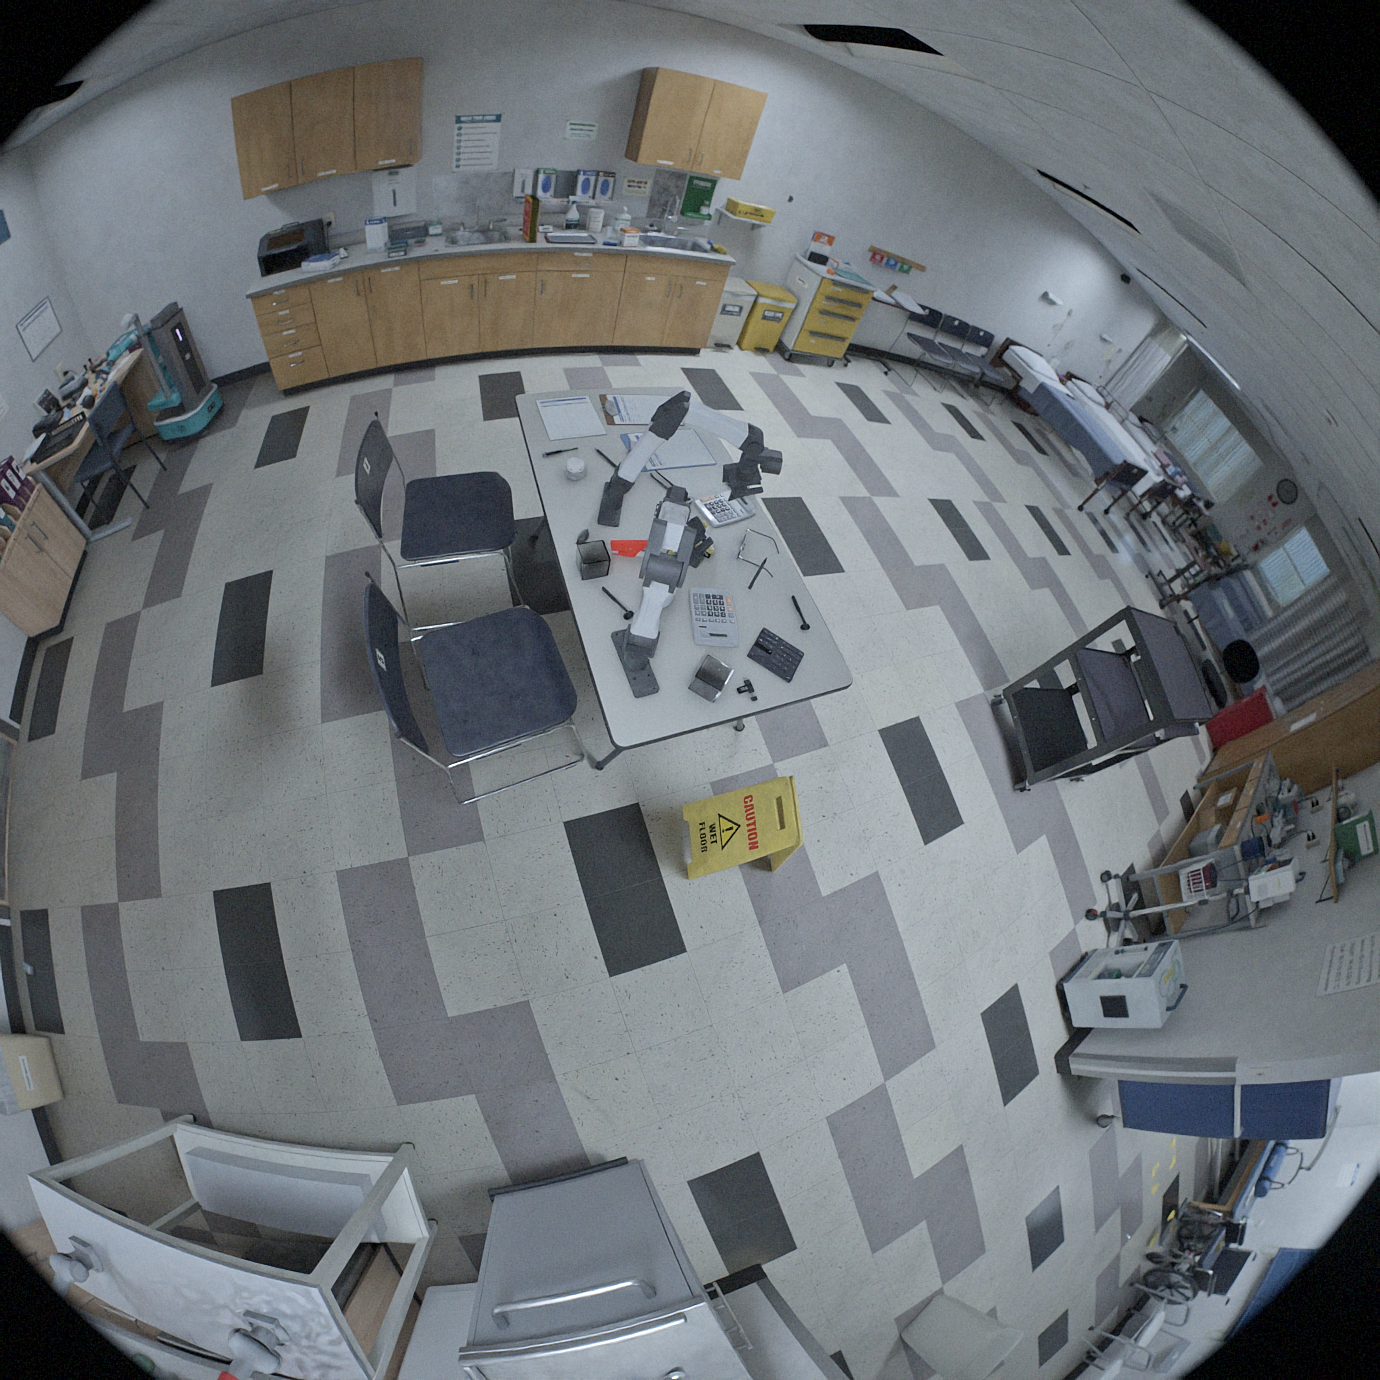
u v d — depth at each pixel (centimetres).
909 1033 167.0
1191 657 165.7
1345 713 142.2
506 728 146.5
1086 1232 110.2
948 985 179.2
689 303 298.4
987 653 271.6
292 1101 108.3
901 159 230.1
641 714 125.8
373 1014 133.9
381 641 122.0
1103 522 433.2
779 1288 104.2
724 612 143.1
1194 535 610.5
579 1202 96.5
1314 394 90.9
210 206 126.5
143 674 157.2
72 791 122.9
